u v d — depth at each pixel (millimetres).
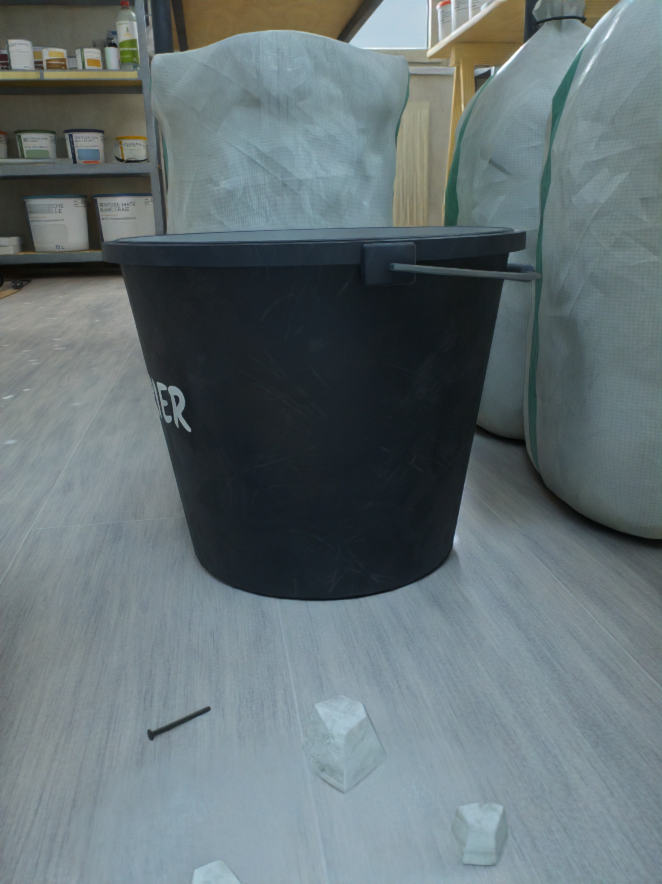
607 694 400
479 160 780
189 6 1999
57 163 3214
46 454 834
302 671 427
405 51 3661
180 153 712
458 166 823
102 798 338
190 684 418
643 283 508
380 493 474
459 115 2544
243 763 357
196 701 403
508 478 721
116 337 1634
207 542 524
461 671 423
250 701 402
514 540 587
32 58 3077
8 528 637
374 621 477
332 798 334
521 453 793
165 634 469
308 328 420
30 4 3284
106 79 3082
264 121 673
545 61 738
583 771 346
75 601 512
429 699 400
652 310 510
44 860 306
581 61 570
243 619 484
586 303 541
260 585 507
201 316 434
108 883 295
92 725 387
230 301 422
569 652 438
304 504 470
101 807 333
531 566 544
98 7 3357
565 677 415
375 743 352
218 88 662
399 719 385
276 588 502
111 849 310
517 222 746
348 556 488
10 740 377
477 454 794
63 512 668
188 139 698
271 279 410
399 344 435
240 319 424
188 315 440
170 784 345
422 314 433
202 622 481
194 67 663
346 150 704
